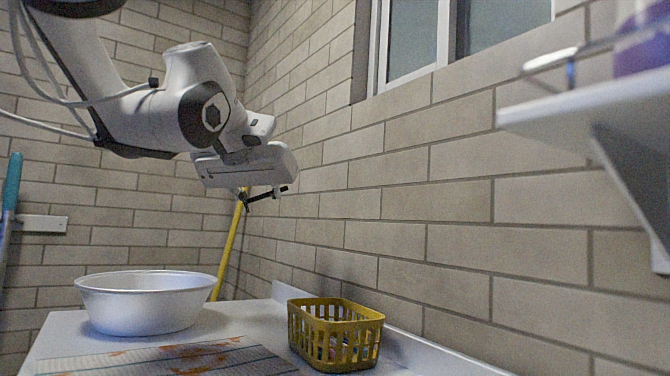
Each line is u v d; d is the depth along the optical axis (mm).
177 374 485
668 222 327
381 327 558
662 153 323
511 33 606
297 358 574
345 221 773
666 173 332
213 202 1412
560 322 400
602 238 376
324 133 891
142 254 1269
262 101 1294
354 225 744
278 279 1019
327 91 902
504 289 459
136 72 1291
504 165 478
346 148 801
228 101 586
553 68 438
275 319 795
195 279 816
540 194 434
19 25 1123
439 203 563
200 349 580
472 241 506
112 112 508
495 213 481
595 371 368
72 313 744
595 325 372
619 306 357
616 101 214
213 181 719
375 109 728
